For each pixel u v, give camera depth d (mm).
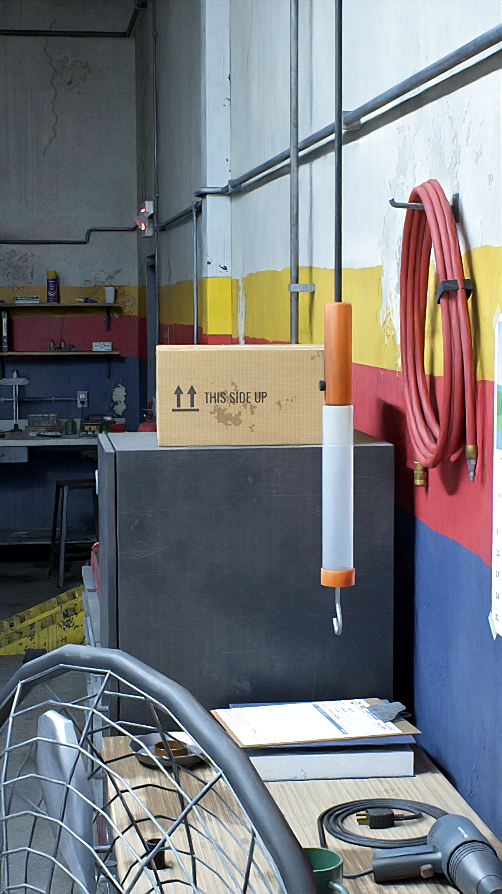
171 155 7710
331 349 1866
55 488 10494
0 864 1548
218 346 2918
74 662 1315
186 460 2732
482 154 2375
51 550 9714
